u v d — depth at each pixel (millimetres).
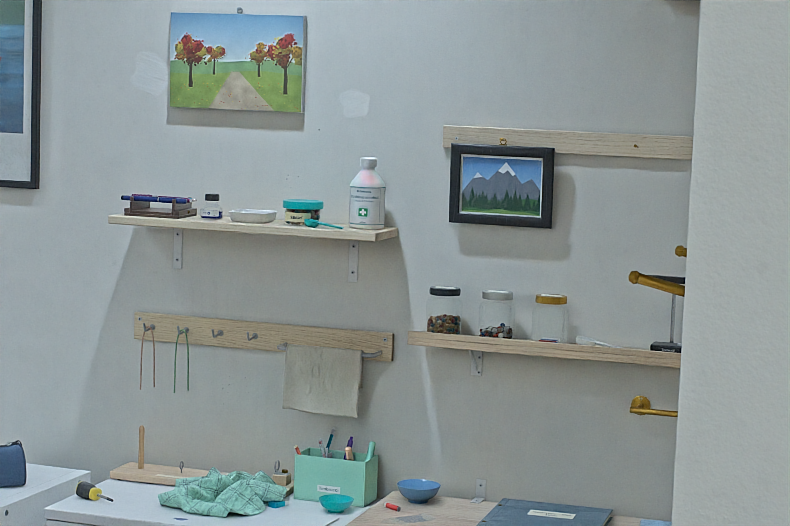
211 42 3688
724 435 672
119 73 3783
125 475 3732
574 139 3484
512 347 3465
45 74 3837
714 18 659
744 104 659
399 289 3636
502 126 3538
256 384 3753
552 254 3531
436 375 3629
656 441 3502
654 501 3514
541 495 3585
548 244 3532
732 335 668
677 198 3445
